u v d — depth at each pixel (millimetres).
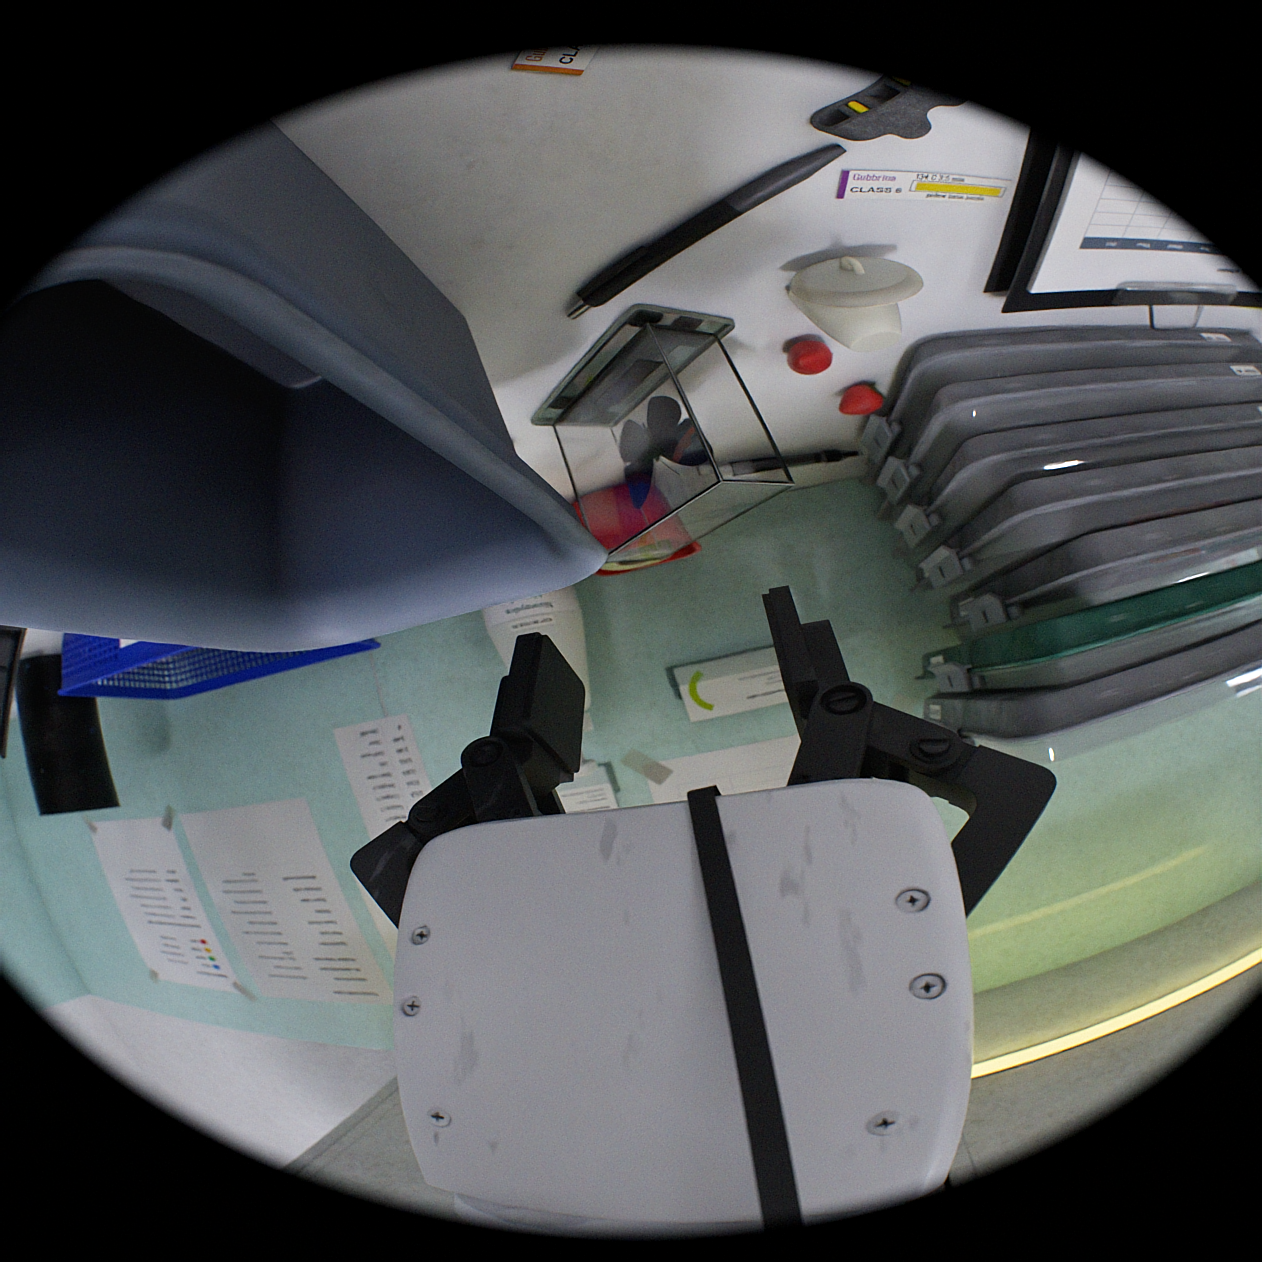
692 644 554
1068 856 473
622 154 140
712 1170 55
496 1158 62
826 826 103
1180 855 448
